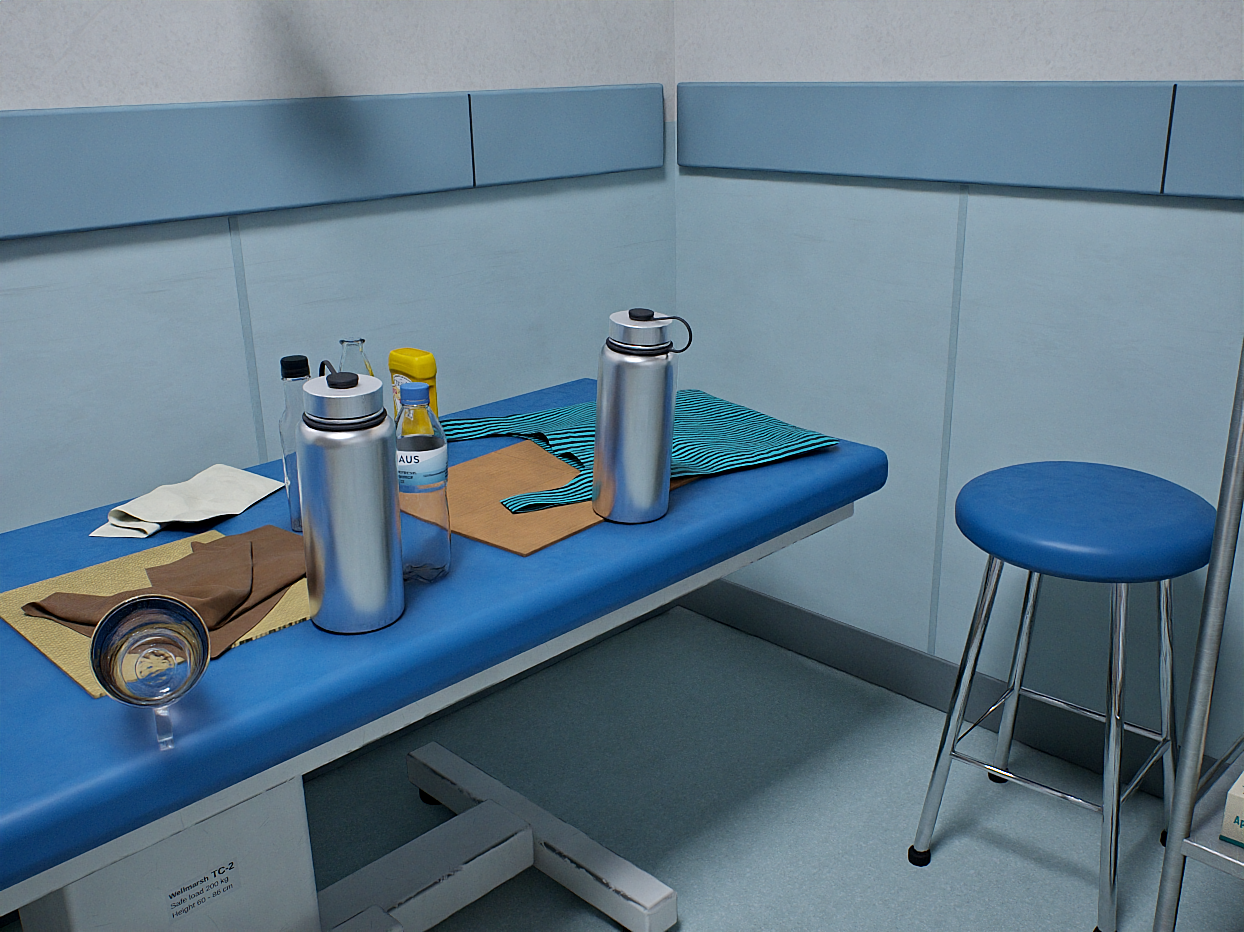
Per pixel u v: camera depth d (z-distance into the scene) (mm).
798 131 2006
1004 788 1887
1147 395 1717
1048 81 1692
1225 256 1596
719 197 2192
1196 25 1552
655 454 1347
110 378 1574
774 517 1460
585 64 2038
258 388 1729
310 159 1687
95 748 945
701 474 1526
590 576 1255
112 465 1602
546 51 1972
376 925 1369
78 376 1544
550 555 1295
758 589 2366
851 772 1938
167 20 1526
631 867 1605
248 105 1605
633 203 2192
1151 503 1507
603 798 1884
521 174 1963
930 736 2035
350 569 1097
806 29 1972
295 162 1671
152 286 1587
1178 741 1813
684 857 1740
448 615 1160
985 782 1903
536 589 1216
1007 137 1748
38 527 1407
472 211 1936
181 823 1006
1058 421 1824
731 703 2152
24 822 870
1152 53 1598
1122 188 1649
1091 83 1645
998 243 1823
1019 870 1697
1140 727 1706
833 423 2132
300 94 1678
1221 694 1747
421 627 1136
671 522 1380
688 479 1508
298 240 1725
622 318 1321
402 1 1761
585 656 2334
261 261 1691
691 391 1870
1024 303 1817
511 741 2047
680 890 1672
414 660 1101
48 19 1427
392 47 1766
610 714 2125
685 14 2144
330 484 1066
